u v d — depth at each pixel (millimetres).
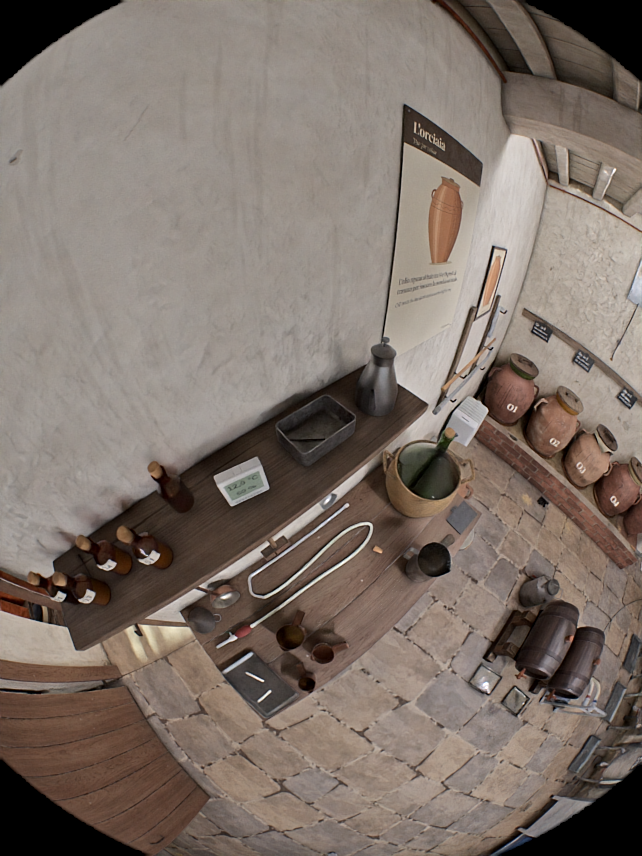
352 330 560
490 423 2296
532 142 482
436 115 246
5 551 167
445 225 524
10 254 76
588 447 1578
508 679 895
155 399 333
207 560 340
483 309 1166
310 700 1005
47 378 185
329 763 610
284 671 661
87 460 282
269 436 510
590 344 1492
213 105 113
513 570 1546
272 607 853
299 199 285
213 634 741
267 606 854
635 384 1164
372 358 481
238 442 498
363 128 230
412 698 969
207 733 703
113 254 178
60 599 192
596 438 1519
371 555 1015
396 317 636
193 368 355
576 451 1724
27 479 198
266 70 95
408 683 1060
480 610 1374
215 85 90
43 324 153
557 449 1862
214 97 104
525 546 1672
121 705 589
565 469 1877
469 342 1320
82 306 184
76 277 159
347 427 475
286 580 937
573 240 1122
